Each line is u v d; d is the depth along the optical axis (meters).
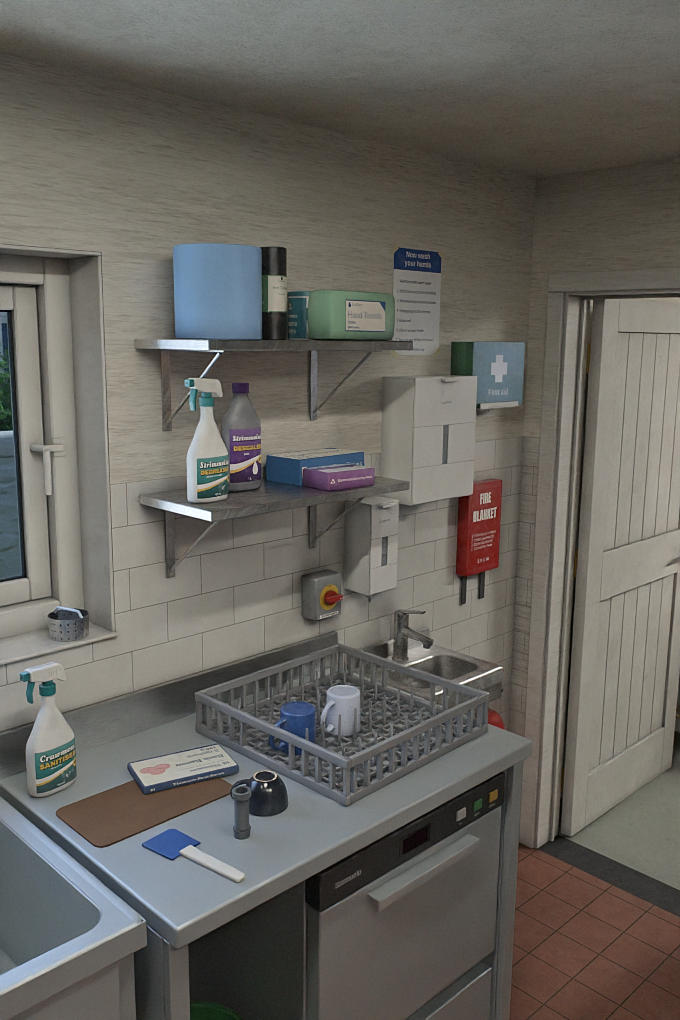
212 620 2.245
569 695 3.256
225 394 2.175
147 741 2.075
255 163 2.141
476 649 3.072
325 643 2.523
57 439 2.021
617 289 2.760
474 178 2.715
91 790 1.848
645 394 3.279
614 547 3.281
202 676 2.230
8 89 1.714
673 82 1.838
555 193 2.888
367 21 1.505
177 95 1.969
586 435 3.077
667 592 3.645
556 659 3.171
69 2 1.434
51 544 2.085
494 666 2.653
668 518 3.556
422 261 2.599
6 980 1.302
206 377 1.922
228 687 2.170
